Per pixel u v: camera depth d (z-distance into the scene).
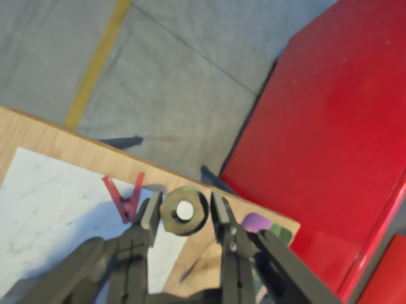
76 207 0.262
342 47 0.638
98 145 0.257
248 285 0.052
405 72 0.409
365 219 0.359
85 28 0.892
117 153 0.267
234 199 0.357
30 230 0.249
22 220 0.243
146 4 0.955
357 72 0.532
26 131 0.225
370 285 0.364
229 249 0.069
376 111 0.431
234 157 1.100
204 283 0.308
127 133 1.061
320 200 0.464
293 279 0.059
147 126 1.090
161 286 0.342
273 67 1.292
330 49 0.696
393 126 0.385
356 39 0.593
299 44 0.956
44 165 0.238
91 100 0.965
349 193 0.407
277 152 0.722
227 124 1.267
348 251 0.362
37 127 0.228
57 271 0.056
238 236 0.077
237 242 0.073
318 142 0.552
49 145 0.236
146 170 0.286
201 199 0.131
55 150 0.239
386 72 0.450
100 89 0.968
